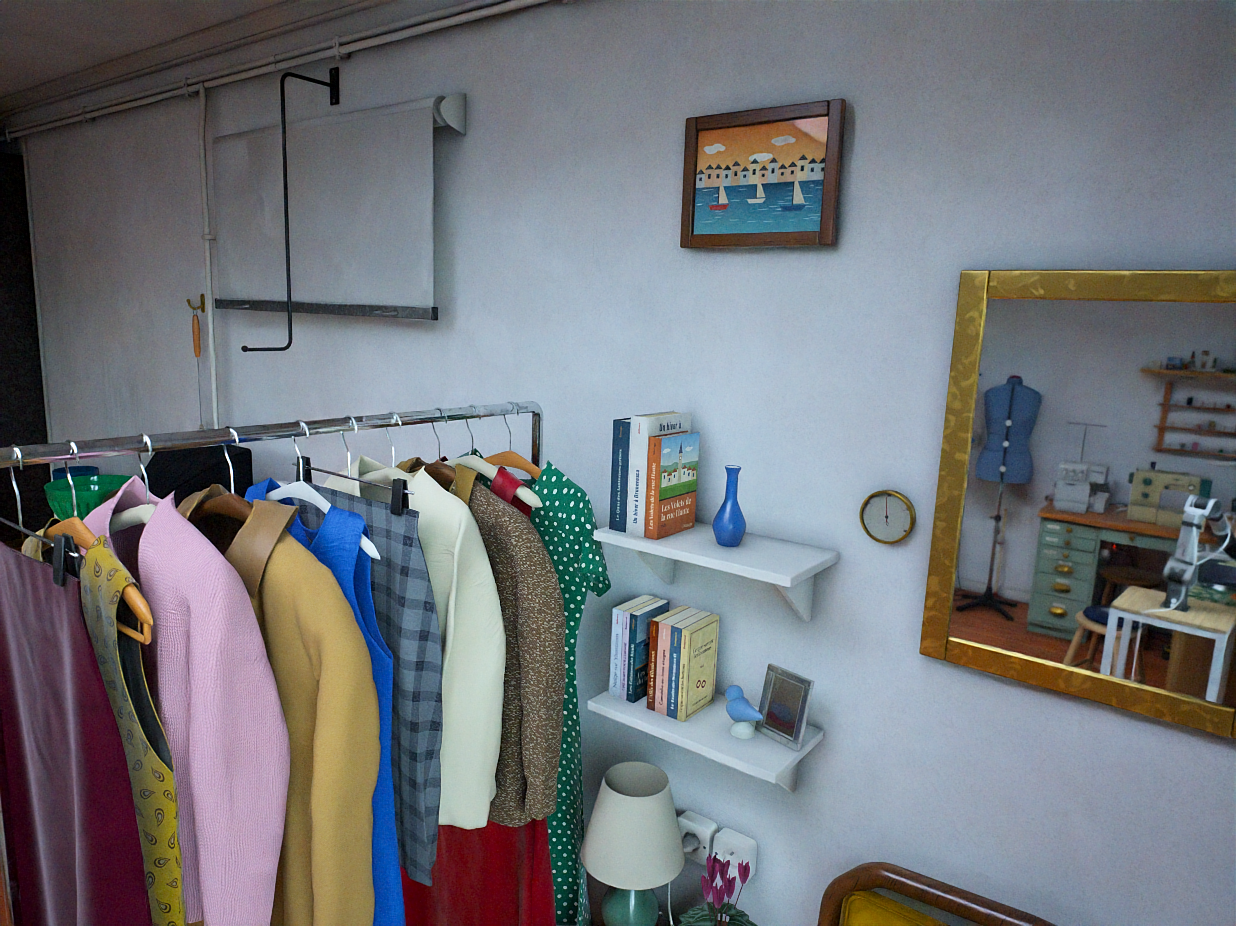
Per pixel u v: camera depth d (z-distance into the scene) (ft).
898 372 4.475
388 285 6.527
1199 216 3.608
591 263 5.638
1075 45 3.807
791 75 4.634
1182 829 3.928
